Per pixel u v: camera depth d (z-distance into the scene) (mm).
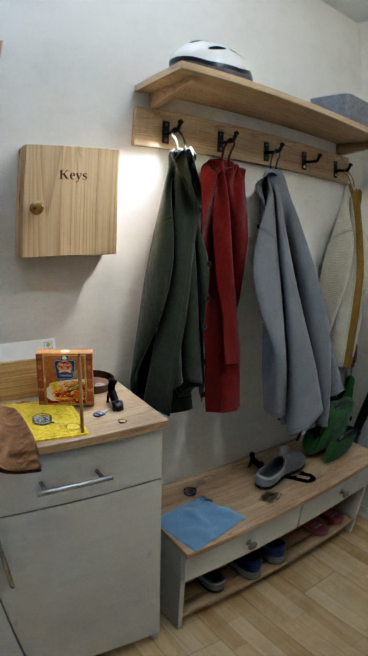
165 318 1130
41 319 1099
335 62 1488
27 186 915
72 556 885
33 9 848
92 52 979
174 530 1191
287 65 1352
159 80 977
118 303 1215
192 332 1164
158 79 968
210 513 1269
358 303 1570
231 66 971
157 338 1156
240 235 1313
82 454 844
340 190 1645
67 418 897
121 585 992
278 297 1262
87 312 1169
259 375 1601
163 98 1043
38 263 1061
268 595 1390
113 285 1194
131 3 987
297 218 1330
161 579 1263
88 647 987
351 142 1500
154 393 1178
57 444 795
